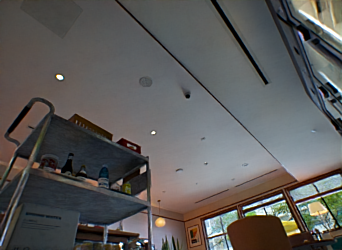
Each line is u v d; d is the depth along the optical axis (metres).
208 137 4.509
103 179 1.263
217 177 6.131
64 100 3.306
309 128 3.893
